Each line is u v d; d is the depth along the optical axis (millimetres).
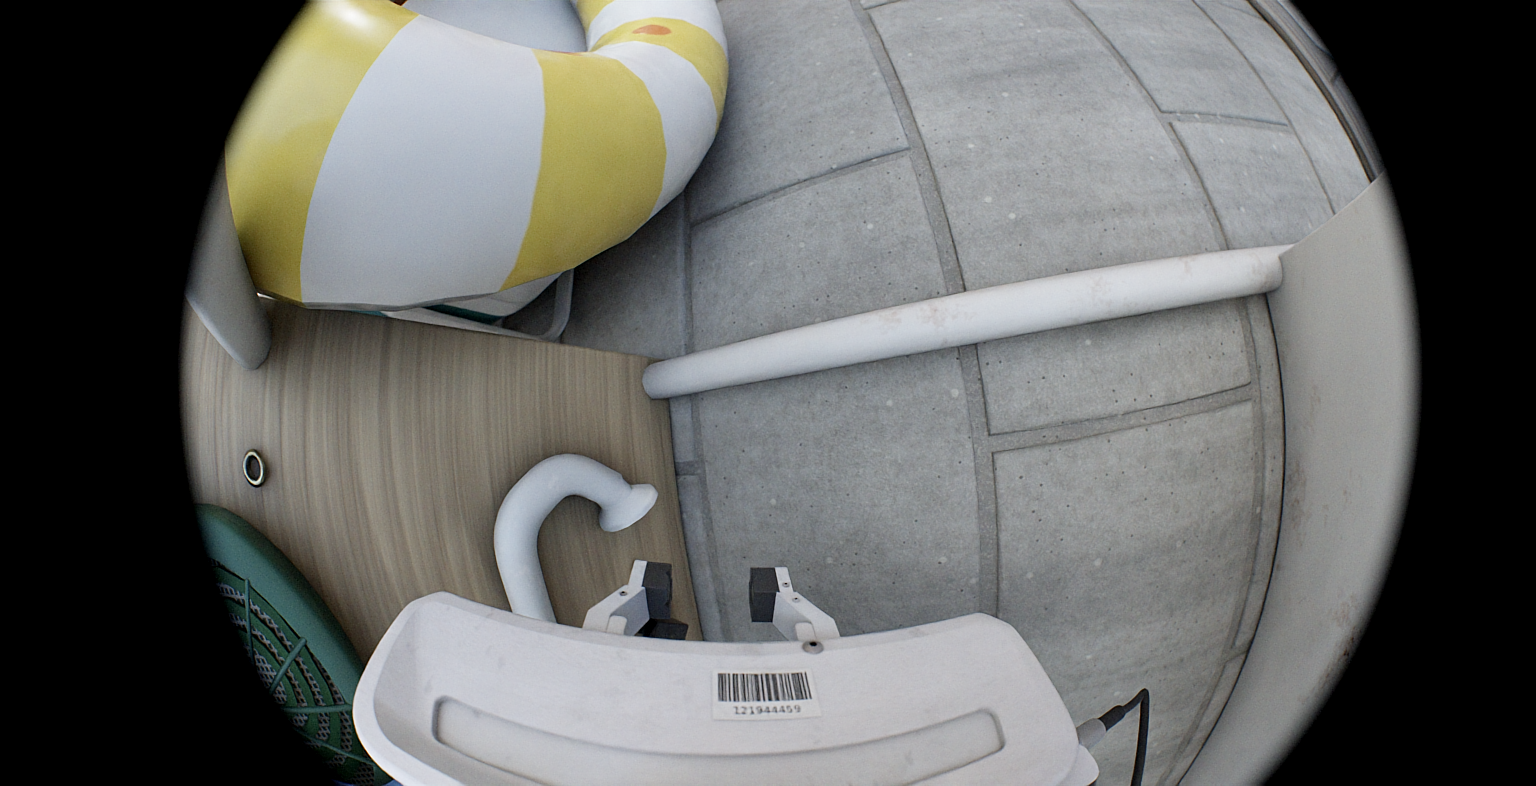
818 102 264
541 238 131
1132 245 164
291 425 54
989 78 203
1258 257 98
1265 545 96
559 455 184
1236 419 125
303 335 63
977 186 209
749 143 289
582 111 116
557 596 171
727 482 271
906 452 219
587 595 190
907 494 216
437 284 101
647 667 76
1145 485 153
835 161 253
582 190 134
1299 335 81
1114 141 165
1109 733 124
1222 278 114
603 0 186
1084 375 177
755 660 86
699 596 277
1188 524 135
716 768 52
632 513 206
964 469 203
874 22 247
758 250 275
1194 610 119
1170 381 151
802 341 218
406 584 94
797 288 258
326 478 69
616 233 182
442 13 97
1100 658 146
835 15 265
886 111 238
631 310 332
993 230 204
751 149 288
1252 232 115
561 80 104
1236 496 119
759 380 244
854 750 61
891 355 205
